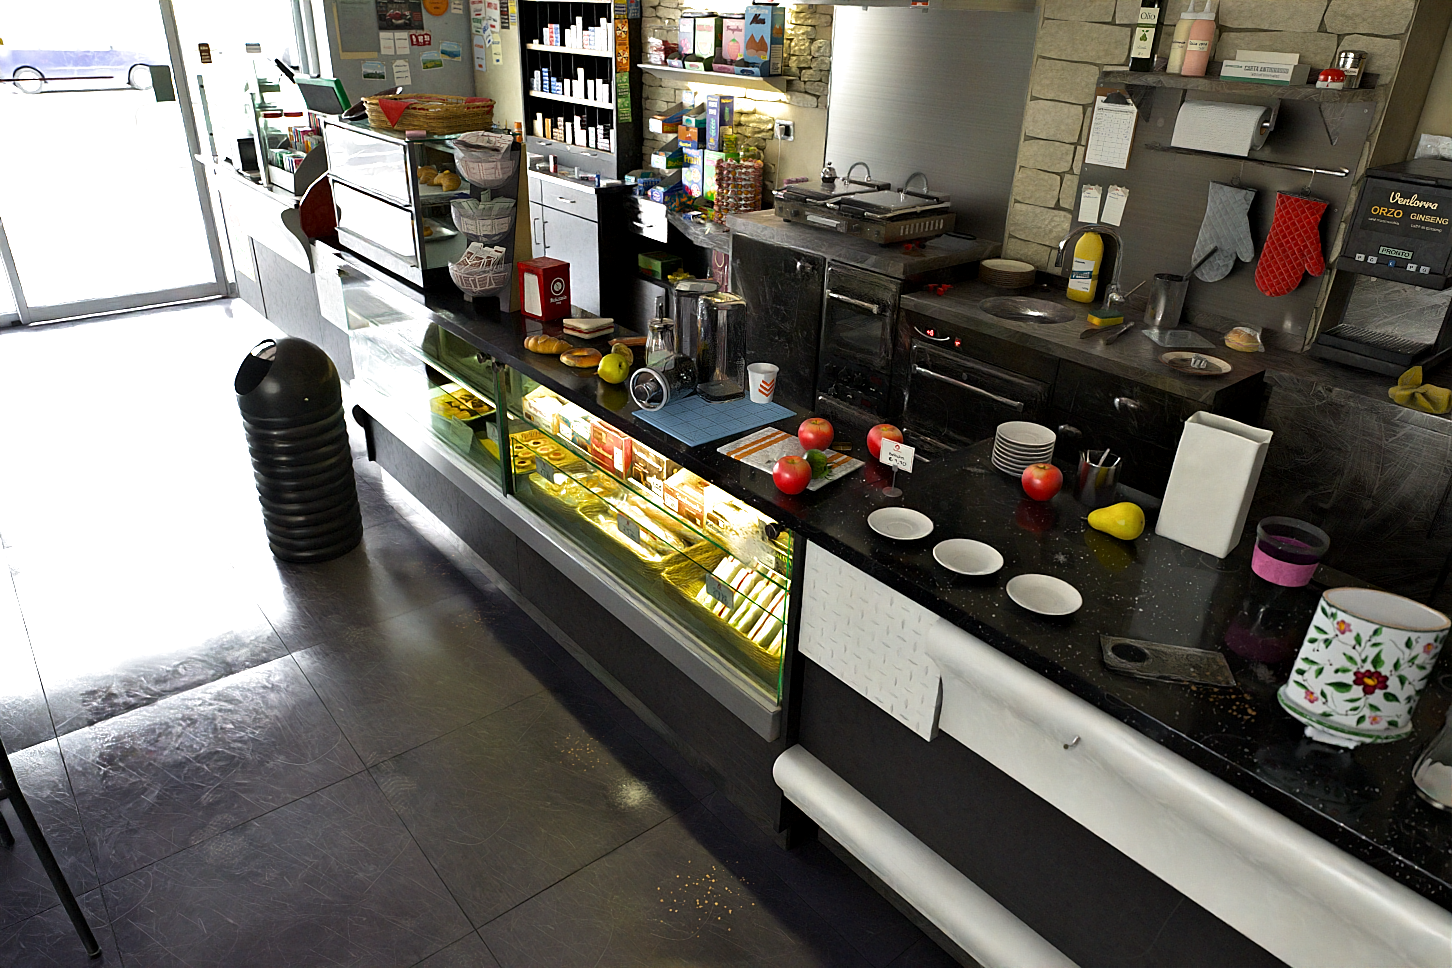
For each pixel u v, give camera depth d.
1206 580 1.574
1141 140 3.037
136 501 3.615
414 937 1.979
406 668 2.772
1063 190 3.303
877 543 1.650
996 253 3.549
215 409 4.429
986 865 1.681
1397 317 2.612
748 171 4.117
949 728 1.644
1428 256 2.380
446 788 2.358
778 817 2.107
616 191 4.918
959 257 3.414
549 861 2.168
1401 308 2.599
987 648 1.454
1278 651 1.401
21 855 2.125
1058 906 1.572
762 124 4.358
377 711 2.602
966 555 1.611
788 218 3.716
